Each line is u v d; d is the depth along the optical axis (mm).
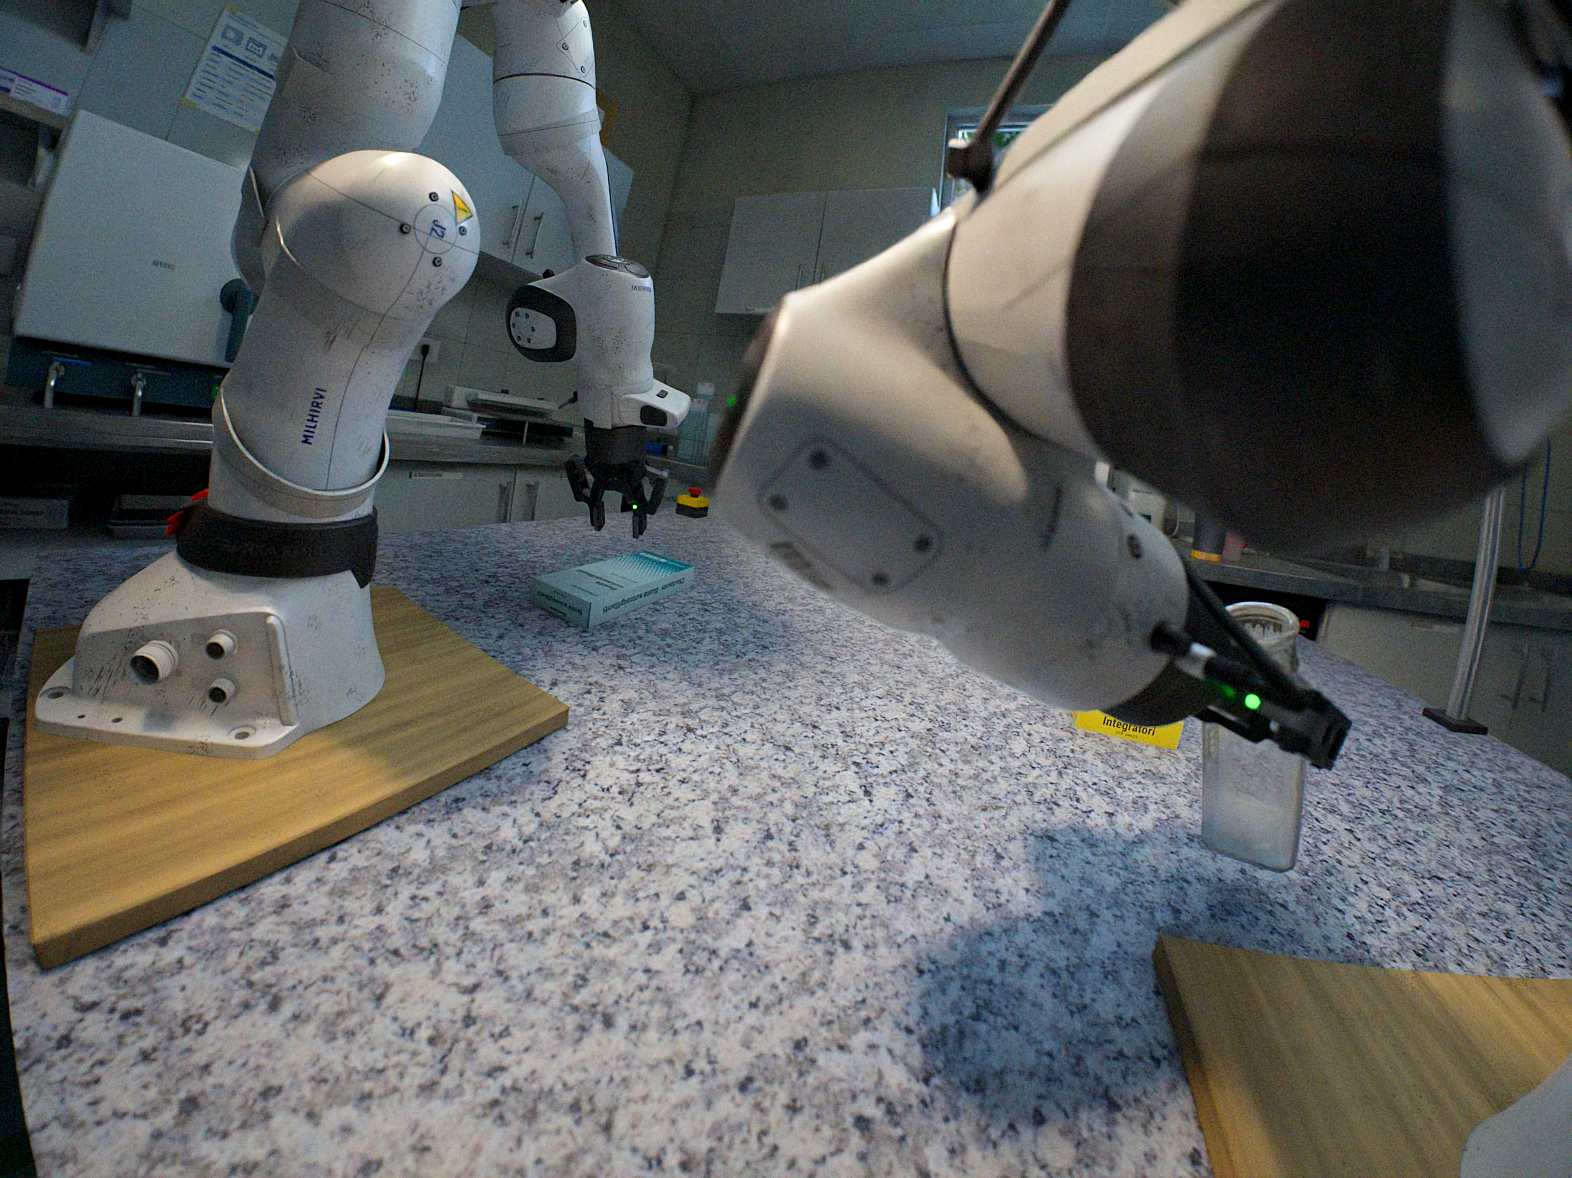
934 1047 138
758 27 2015
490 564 659
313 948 125
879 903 220
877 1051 136
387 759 233
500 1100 97
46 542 450
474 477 1128
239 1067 72
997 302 109
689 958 174
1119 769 357
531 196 1458
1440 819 222
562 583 566
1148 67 76
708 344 2372
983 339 121
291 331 221
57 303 386
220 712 199
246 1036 82
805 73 2297
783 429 118
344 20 217
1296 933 166
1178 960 156
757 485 123
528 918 176
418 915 159
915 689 504
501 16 370
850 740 392
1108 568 131
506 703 327
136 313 482
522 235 1457
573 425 1506
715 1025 143
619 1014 141
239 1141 53
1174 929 187
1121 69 84
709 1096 114
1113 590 130
